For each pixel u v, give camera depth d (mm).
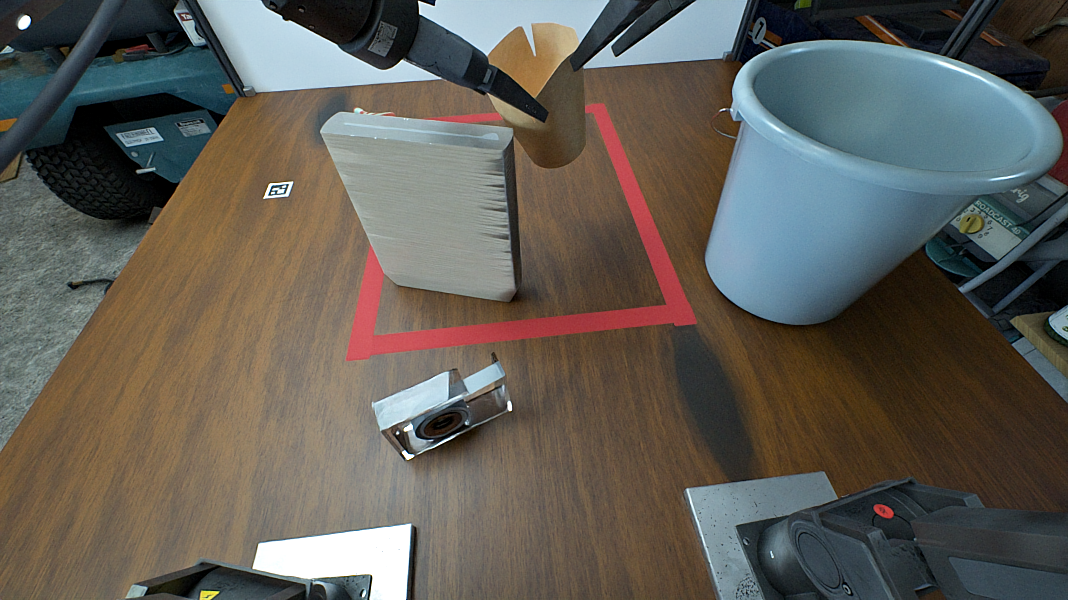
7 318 1521
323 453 486
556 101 422
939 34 1289
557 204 752
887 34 1331
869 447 476
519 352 564
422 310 611
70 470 480
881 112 533
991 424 489
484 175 444
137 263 683
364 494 457
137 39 1593
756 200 475
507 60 465
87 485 470
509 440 490
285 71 1012
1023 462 463
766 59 488
